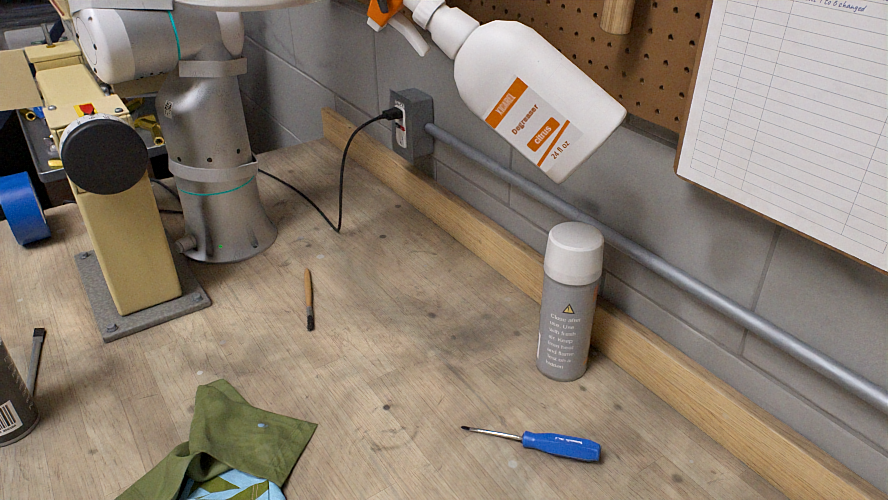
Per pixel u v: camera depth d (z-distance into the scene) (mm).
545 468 730
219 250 1063
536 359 862
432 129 1083
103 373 860
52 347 904
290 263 1069
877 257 525
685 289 728
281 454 735
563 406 806
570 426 779
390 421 788
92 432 778
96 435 774
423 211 1192
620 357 854
